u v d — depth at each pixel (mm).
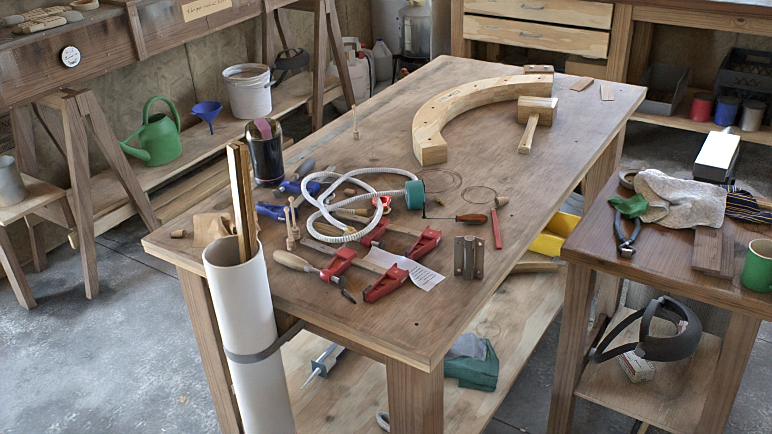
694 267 1507
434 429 1422
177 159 3147
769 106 3266
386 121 2080
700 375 1896
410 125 2045
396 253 1466
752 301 1419
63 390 2329
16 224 2913
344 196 1691
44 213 2715
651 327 2078
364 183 1714
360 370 1980
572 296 1704
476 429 1772
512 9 3537
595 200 1806
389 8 4680
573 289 1691
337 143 1961
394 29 4742
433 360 1196
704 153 1957
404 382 1324
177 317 2645
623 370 1929
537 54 4244
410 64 4245
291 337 1415
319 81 3697
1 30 2435
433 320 1271
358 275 1404
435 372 1336
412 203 1592
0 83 2305
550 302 2204
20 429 2184
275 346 1357
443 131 1997
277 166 1723
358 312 1301
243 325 1283
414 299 1327
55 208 2632
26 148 2750
